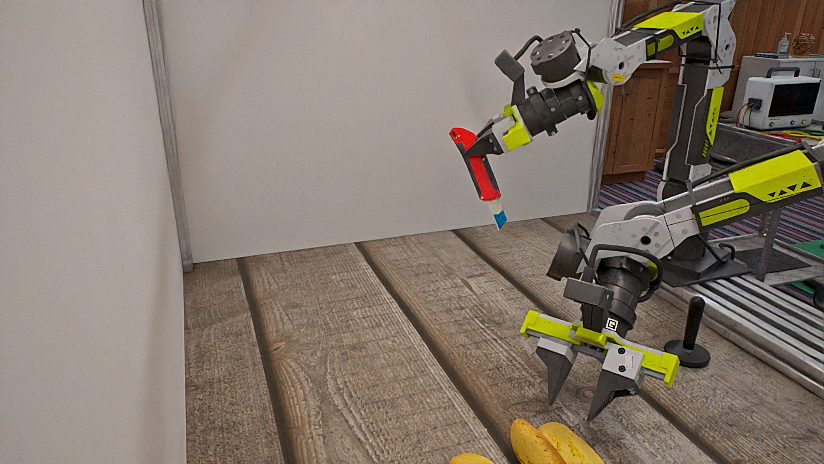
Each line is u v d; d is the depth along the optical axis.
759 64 4.998
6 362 0.166
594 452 0.696
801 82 2.473
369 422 0.769
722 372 0.879
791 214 3.907
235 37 1.093
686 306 1.039
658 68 4.196
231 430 0.752
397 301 1.073
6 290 0.173
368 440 0.738
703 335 0.975
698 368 0.888
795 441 0.743
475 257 1.257
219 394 0.819
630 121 4.284
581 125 1.430
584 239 0.749
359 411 0.789
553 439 0.712
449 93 1.281
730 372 0.879
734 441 0.742
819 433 0.758
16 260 0.185
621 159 4.378
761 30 5.144
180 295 0.998
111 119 0.439
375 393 0.825
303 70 1.157
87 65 0.364
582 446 0.701
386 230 1.345
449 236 1.365
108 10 0.507
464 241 1.339
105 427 0.282
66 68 0.300
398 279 1.156
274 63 1.133
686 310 1.041
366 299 1.079
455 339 0.956
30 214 0.206
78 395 0.240
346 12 1.147
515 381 0.854
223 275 1.165
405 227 1.359
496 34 1.271
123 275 0.399
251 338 0.953
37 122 0.231
